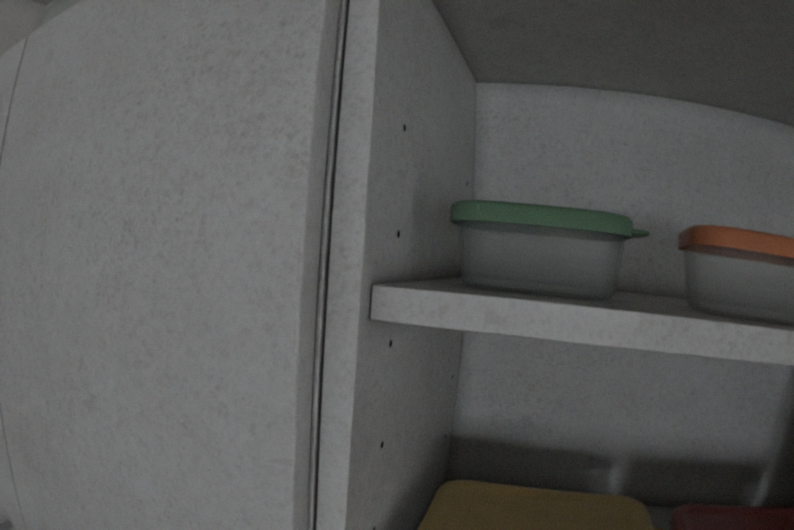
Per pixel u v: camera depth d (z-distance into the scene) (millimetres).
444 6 315
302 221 224
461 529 319
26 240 326
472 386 512
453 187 404
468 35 363
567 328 212
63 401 318
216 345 250
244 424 247
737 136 368
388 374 291
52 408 326
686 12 227
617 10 261
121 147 271
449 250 409
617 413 451
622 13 263
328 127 233
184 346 259
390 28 238
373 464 284
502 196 484
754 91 300
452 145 391
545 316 216
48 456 340
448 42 359
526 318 219
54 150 305
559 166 457
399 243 284
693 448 415
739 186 375
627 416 447
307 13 215
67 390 313
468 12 320
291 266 228
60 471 334
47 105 310
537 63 399
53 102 306
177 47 250
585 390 464
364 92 228
